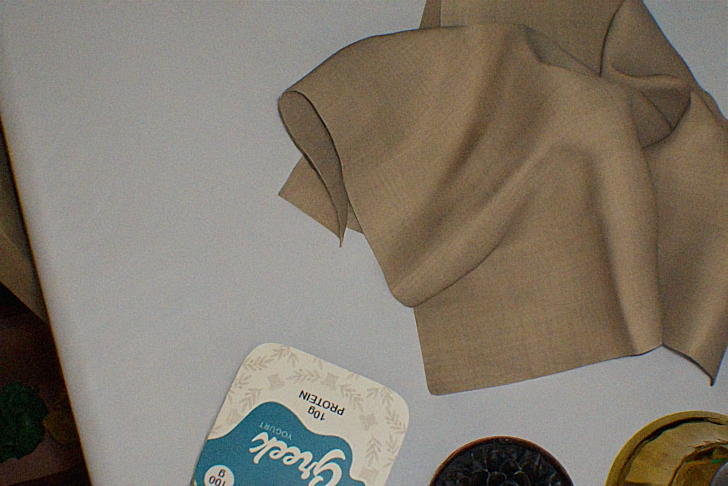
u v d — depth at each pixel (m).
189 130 0.568
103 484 0.534
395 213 0.556
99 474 0.535
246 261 0.555
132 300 0.550
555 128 0.516
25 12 0.580
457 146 0.560
